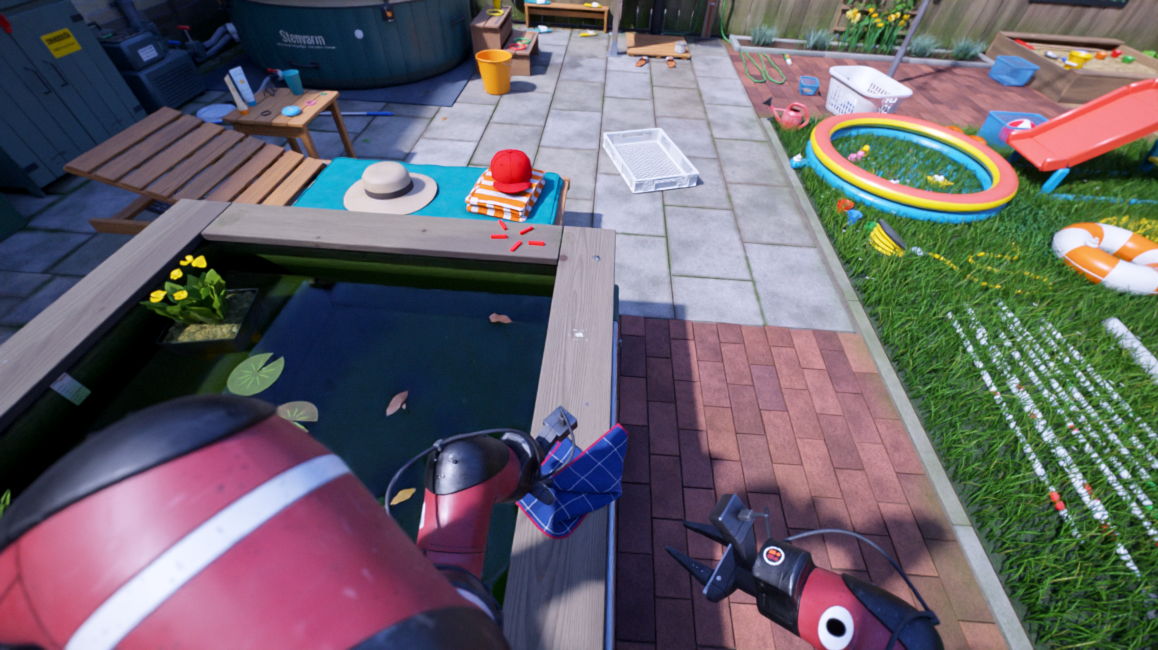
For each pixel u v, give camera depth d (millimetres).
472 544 541
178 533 157
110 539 153
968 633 1217
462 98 3461
